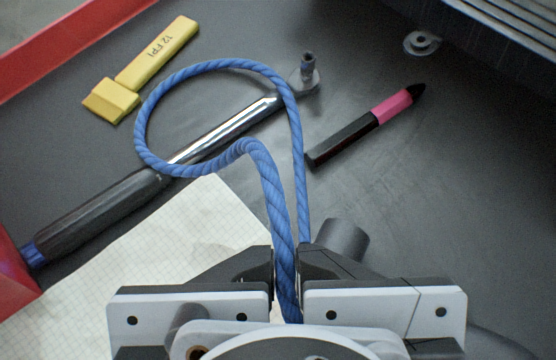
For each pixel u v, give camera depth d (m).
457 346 0.121
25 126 0.410
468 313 0.305
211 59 0.430
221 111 0.401
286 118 0.391
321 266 0.169
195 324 0.108
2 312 0.305
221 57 0.430
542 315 0.301
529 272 0.314
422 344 0.122
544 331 0.296
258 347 0.093
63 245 0.332
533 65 0.291
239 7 0.460
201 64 0.415
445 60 0.407
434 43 0.334
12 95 0.431
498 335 0.269
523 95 0.383
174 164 0.334
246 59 0.406
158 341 0.125
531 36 0.293
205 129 0.393
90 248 0.349
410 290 0.124
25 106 0.421
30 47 0.416
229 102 0.404
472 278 0.316
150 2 0.474
